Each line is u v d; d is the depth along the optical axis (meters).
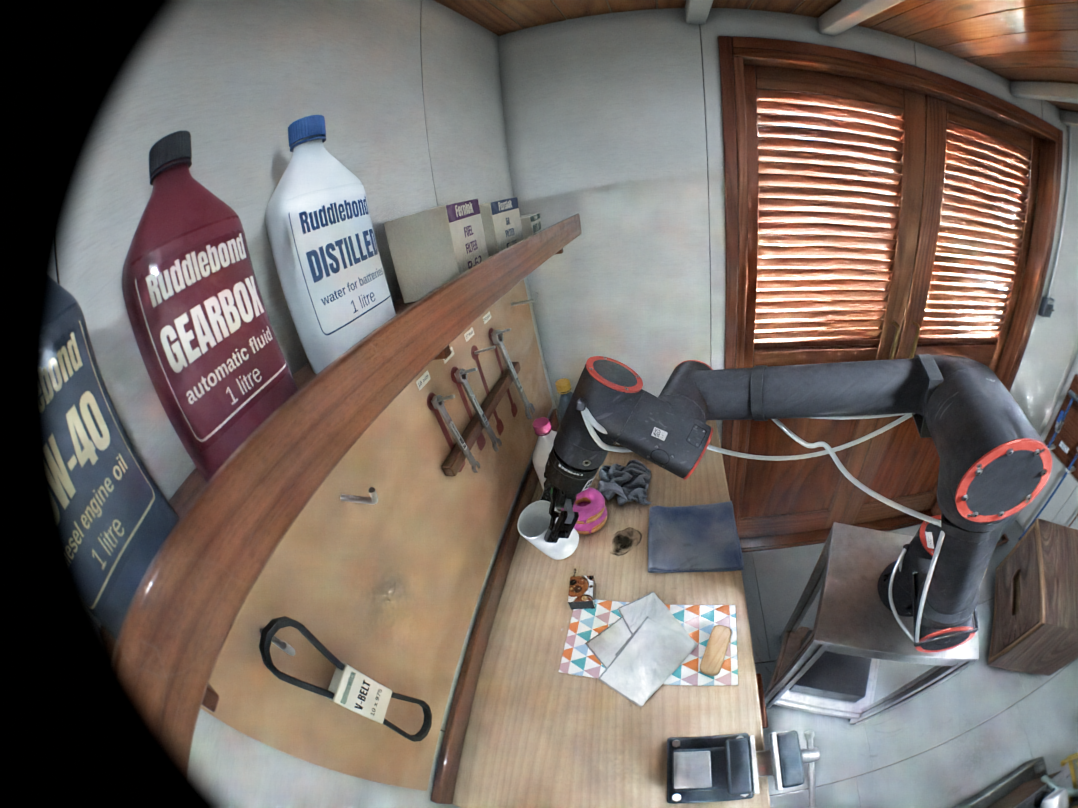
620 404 0.453
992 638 0.946
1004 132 0.756
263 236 0.216
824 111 0.829
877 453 1.467
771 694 0.898
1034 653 0.697
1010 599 0.971
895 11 0.471
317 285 0.221
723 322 1.082
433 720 0.341
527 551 0.773
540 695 0.485
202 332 0.108
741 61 0.701
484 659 0.536
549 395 1.131
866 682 0.867
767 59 0.702
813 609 1.371
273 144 0.195
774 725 0.952
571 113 0.781
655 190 0.891
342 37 0.225
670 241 0.961
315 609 0.232
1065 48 0.244
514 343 0.882
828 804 0.617
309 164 0.191
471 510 0.620
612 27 0.661
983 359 1.221
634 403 0.457
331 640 0.236
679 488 0.934
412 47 0.372
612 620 0.626
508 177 0.844
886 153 0.872
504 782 0.327
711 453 1.042
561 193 0.890
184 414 0.094
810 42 0.664
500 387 0.754
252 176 0.181
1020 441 0.237
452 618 0.486
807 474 1.533
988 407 0.290
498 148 0.768
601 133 0.812
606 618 0.629
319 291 0.223
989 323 1.142
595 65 0.716
